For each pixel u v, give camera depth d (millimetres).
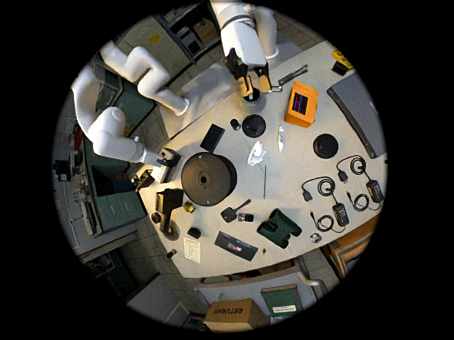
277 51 498
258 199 468
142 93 461
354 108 299
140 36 793
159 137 1655
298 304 327
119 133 279
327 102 361
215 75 642
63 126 1294
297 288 340
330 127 363
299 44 954
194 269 584
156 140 1678
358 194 321
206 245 553
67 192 1186
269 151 453
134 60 336
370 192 294
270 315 382
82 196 1090
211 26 1030
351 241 298
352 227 323
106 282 1816
